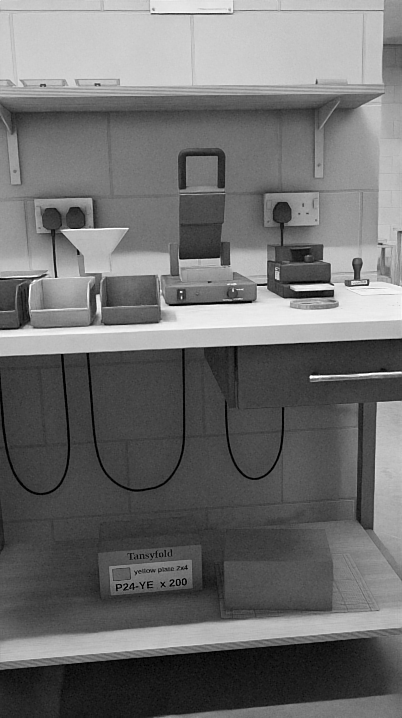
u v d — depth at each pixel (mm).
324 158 1812
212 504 1985
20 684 1588
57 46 1689
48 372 1856
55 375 1859
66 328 1193
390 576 1640
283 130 1786
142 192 1783
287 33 1737
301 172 1813
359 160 1822
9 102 1558
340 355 1239
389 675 1584
